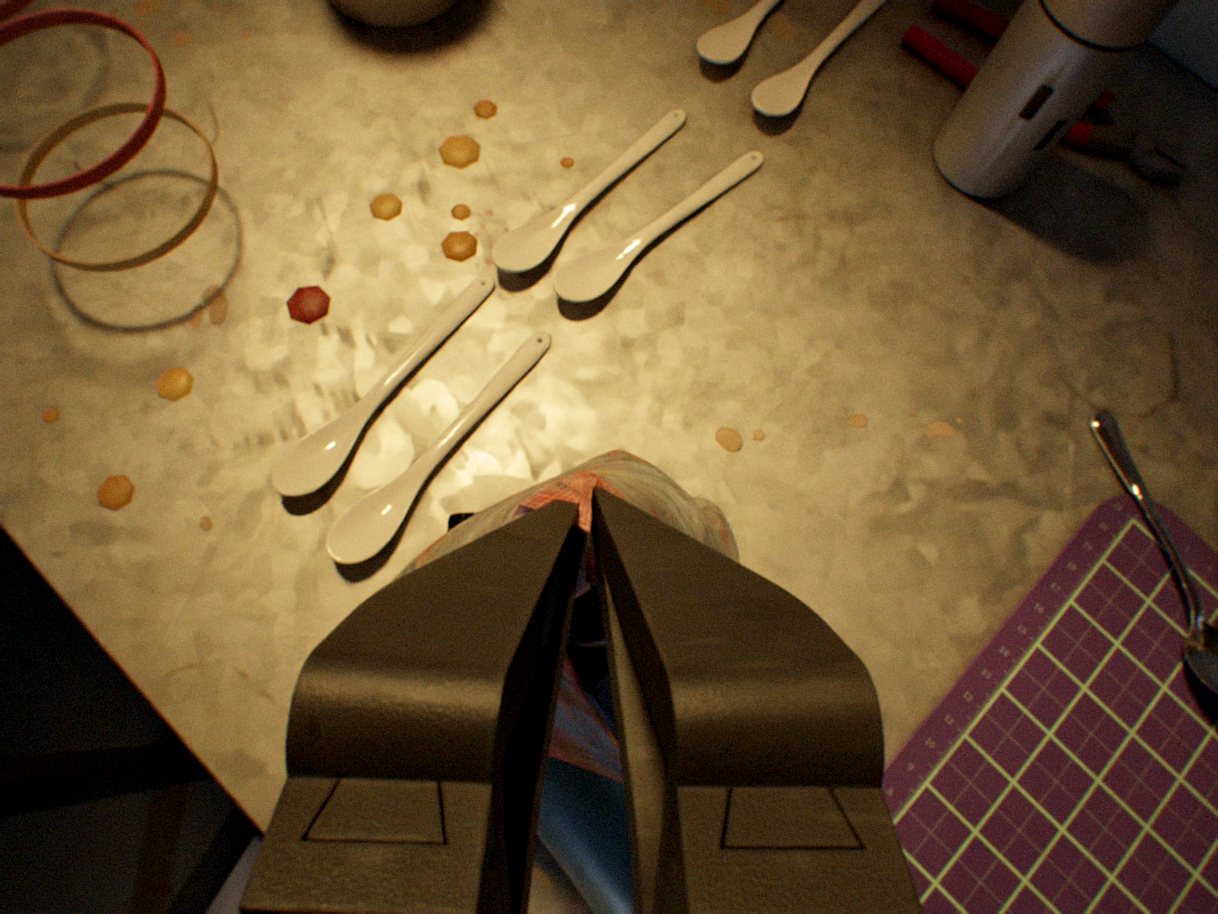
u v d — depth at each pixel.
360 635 0.078
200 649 0.303
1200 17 0.402
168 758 0.635
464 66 0.396
